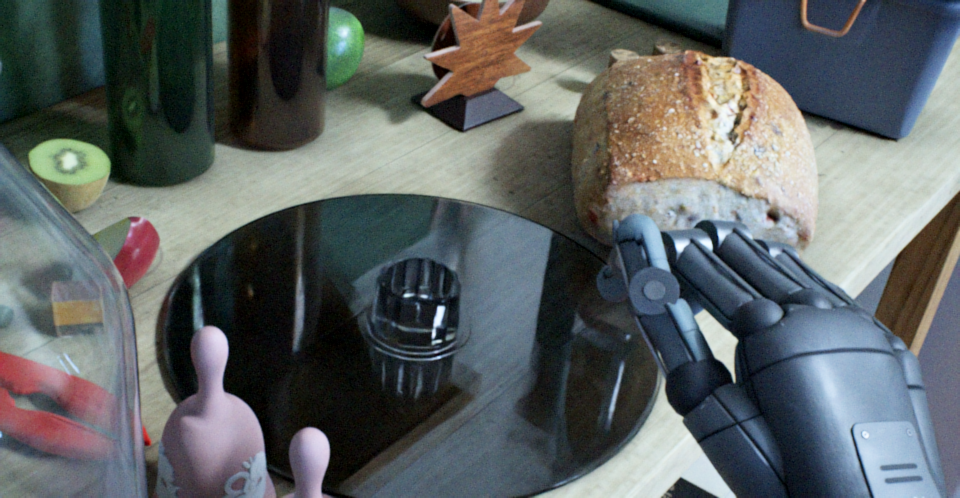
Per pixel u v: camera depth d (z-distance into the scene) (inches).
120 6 37.62
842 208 35.73
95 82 38.17
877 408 18.01
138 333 28.55
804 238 31.55
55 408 26.27
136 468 25.02
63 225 31.90
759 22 39.54
